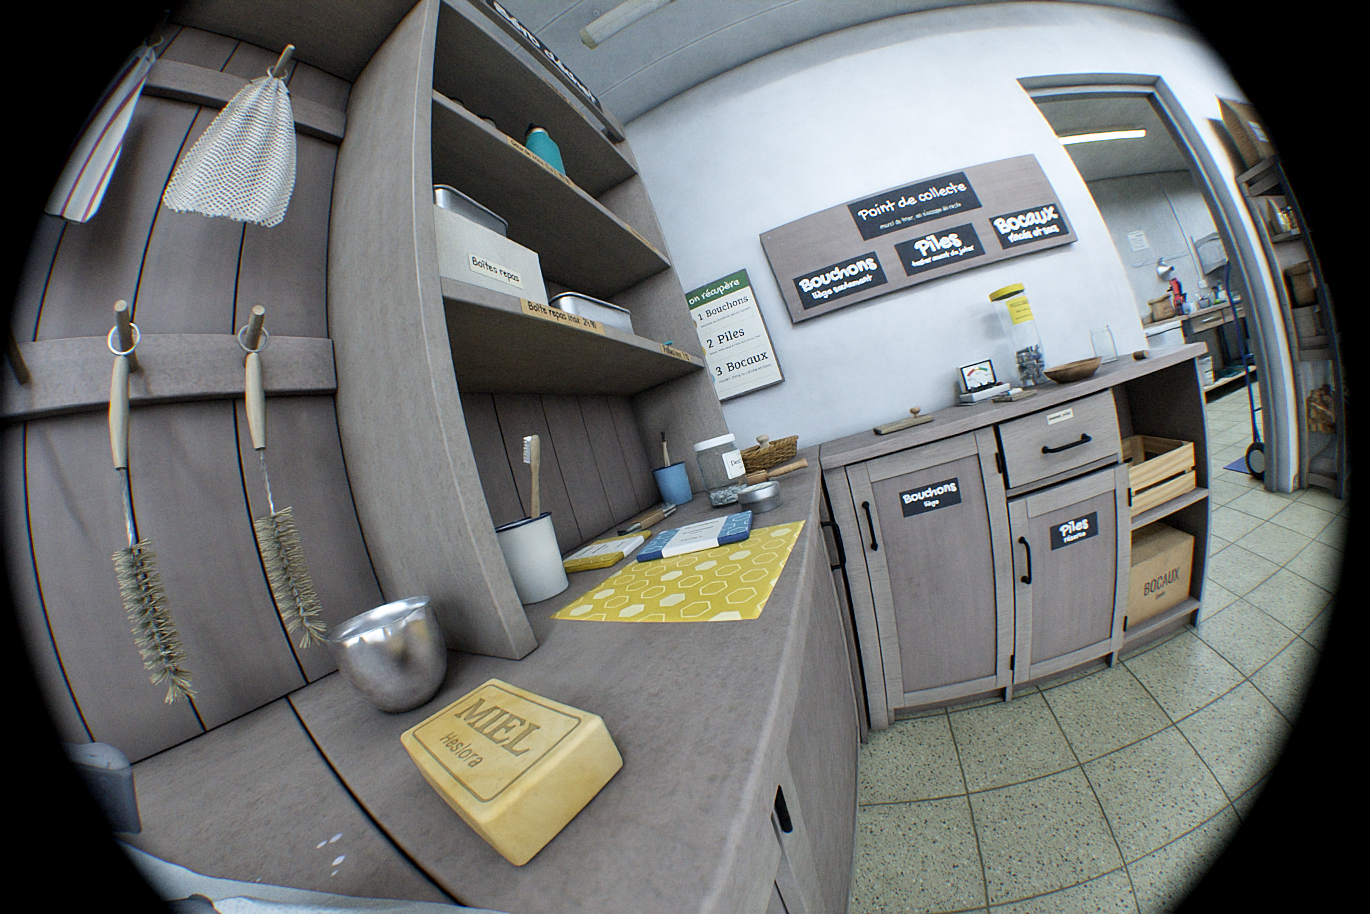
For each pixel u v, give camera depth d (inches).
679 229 51.03
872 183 39.05
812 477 24.36
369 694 5.99
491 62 15.74
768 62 40.26
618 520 29.73
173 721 3.43
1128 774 10.52
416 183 8.86
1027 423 24.79
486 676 8.29
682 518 24.31
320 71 9.69
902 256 38.20
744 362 48.95
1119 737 14.19
